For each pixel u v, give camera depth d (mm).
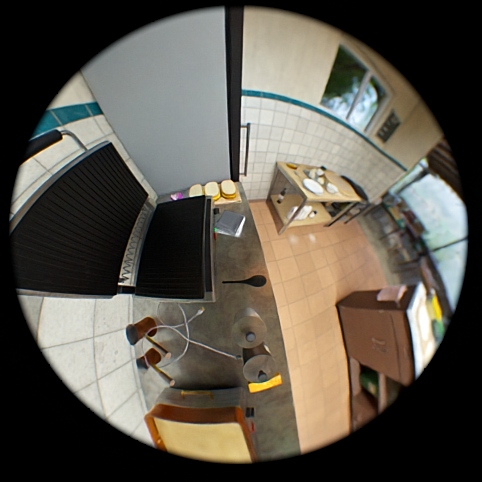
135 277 241
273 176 1303
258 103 517
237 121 316
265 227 1518
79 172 70
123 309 231
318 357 624
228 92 209
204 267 274
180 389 124
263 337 184
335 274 1145
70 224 68
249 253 400
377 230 1587
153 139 290
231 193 496
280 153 991
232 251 403
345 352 572
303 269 1208
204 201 385
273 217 1615
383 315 329
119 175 177
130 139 242
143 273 239
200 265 263
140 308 267
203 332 256
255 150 945
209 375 175
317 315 903
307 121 629
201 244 295
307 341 756
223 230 437
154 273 241
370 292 691
